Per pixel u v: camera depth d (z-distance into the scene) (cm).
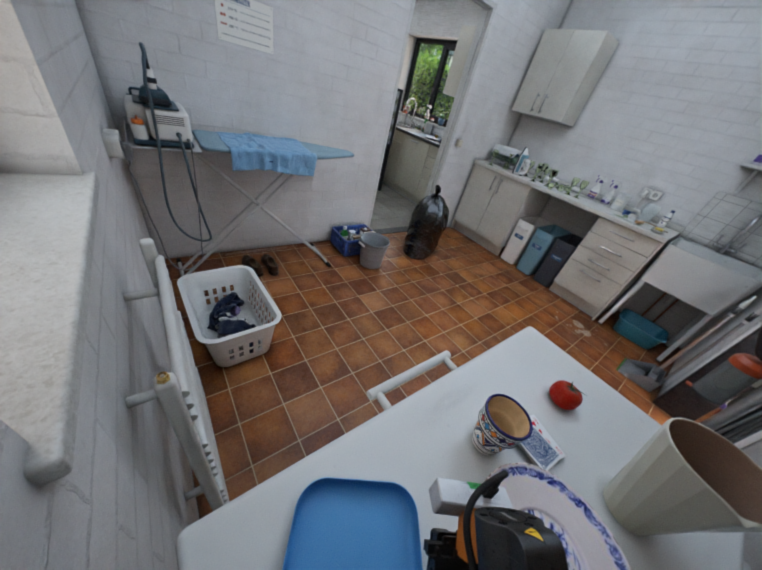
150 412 66.7
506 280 294.6
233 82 165.1
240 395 134.3
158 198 177.3
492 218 329.5
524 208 307.6
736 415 68.8
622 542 45.2
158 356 98.5
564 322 253.9
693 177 235.7
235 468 110.8
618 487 47.4
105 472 35.7
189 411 53.6
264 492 39.9
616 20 253.0
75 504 27.6
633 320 270.0
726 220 225.9
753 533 64.2
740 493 40.1
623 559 40.6
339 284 222.9
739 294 193.1
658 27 234.1
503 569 20.8
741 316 198.7
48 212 48.1
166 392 44.6
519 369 71.8
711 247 235.2
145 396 52.1
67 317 33.2
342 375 156.2
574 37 254.5
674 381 199.3
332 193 248.1
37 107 52.5
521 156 295.5
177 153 169.6
